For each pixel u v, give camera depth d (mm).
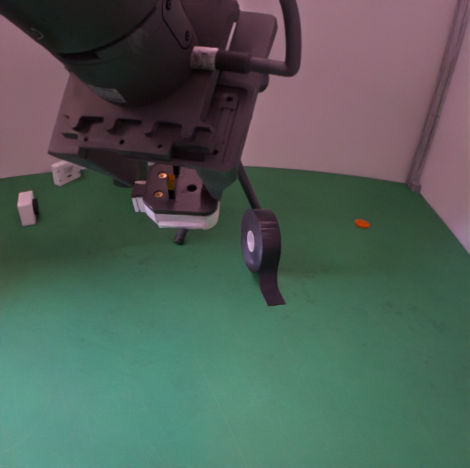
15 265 577
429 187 721
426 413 452
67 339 497
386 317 533
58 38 112
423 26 492
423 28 495
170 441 426
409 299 558
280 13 507
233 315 522
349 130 690
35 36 112
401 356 497
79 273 564
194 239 611
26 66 563
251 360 484
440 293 571
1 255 592
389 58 557
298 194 706
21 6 90
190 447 423
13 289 548
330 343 503
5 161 714
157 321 514
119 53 128
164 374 470
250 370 476
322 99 640
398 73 579
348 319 527
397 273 589
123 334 502
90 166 234
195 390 460
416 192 759
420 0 451
